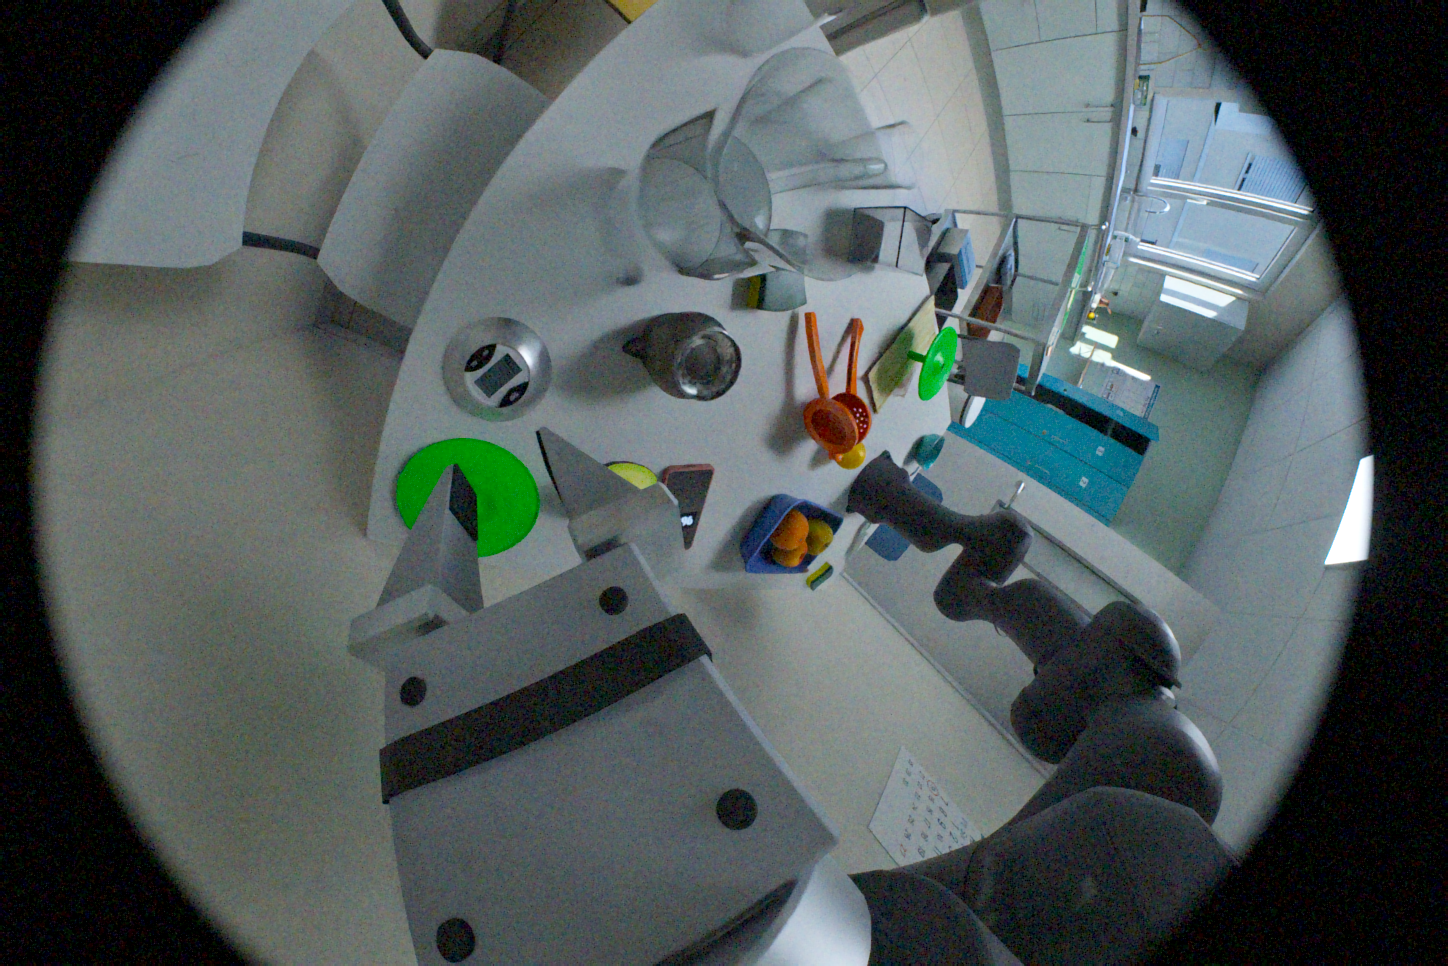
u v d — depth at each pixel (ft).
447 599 0.219
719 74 0.539
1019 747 2.158
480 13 0.746
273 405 0.790
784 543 1.681
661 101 0.544
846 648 2.504
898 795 1.077
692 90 0.550
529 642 0.171
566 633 0.177
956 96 2.790
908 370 1.762
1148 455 4.125
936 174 3.662
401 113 0.595
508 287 0.666
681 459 1.275
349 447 1.035
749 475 1.543
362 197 0.708
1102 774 0.228
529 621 0.182
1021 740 0.638
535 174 0.540
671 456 1.242
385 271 0.940
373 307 0.978
